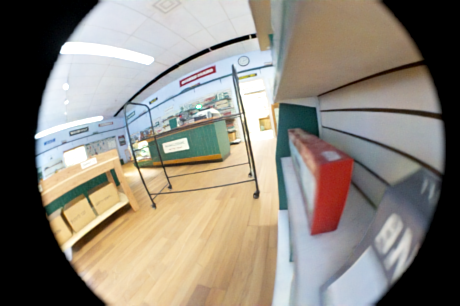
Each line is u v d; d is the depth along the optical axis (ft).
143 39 4.616
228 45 9.164
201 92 14.016
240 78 12.549
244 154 9.052
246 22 6.228
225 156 8.732
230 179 5.443
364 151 0.718
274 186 4.164
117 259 1.162
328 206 0.514
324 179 0.488
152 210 3.602
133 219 2.966
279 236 1.780
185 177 6.609
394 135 0.349
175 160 9.070
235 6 4.332
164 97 15.442
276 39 0.309
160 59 8.218
